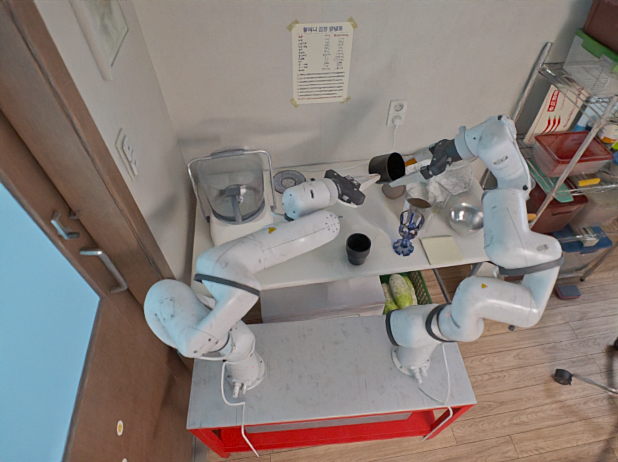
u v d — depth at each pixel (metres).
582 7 1.300
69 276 0.837
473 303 0.724
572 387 1.719
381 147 1.664
